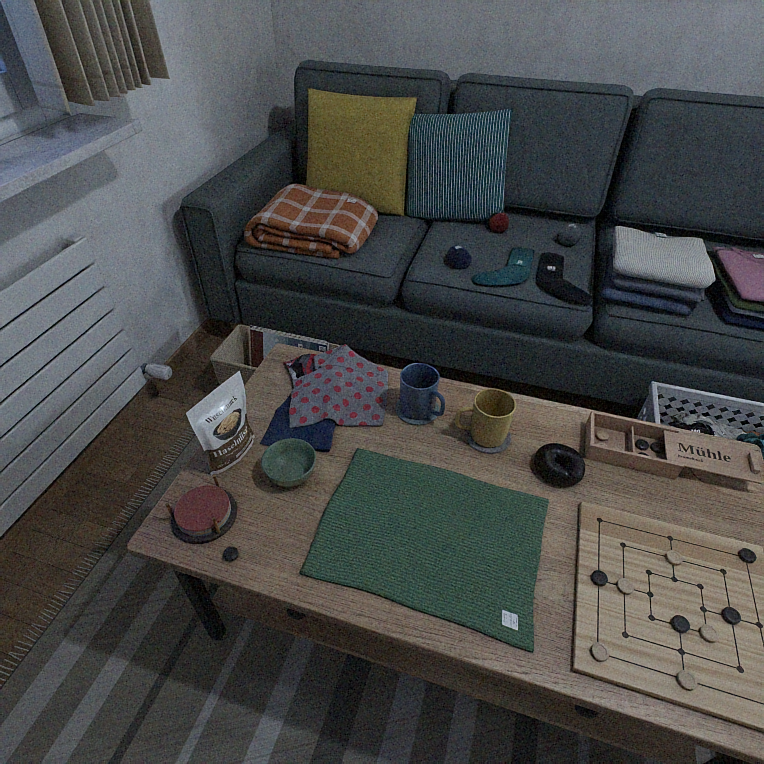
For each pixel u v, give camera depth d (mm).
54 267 1260
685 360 1491
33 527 1446
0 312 1152
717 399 1479
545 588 850
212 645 1216
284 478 1000
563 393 1845
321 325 1817
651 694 732
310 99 1815
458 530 923
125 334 1541
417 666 1064
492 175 1730
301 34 2063
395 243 1752
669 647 772
